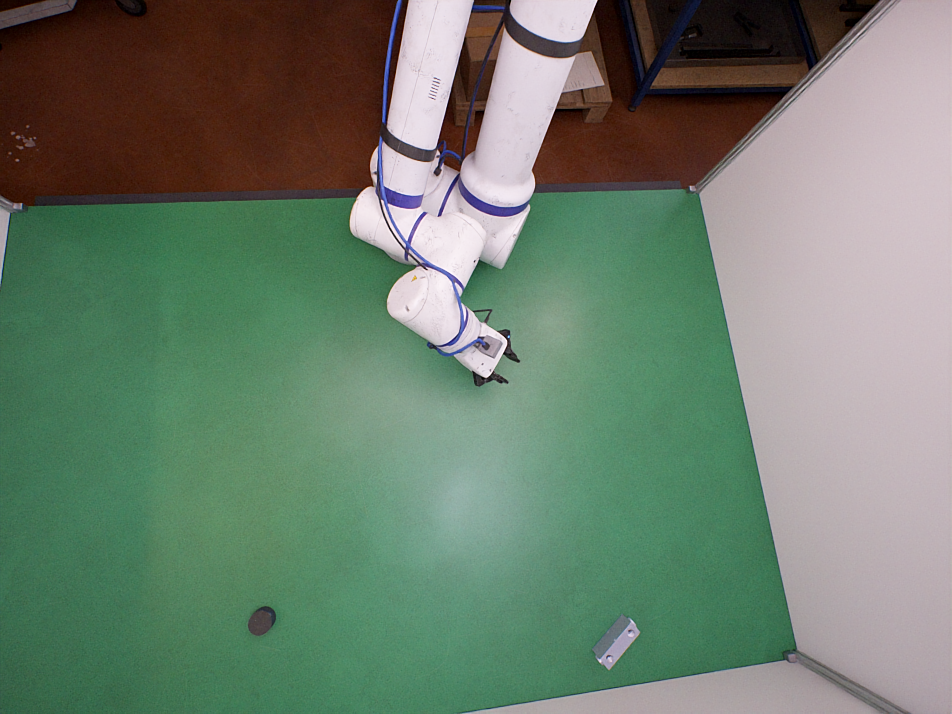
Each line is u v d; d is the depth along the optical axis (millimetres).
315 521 985
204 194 1125
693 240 1237
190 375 1025
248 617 933
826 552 933
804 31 2317
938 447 711
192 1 2154
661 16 2207
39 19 2051
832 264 872
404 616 963
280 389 1038
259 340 1058
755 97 2379
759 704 874
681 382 1143
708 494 1088
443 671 948
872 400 812
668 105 2309
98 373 1005
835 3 2353
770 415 1061
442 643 959
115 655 895
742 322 1133
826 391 906
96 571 923
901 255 746
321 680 922
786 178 966
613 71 2320
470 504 1026
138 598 920
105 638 899
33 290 1030
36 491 943
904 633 785
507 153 741
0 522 924
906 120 724
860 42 788
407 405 1060
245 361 1044
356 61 2175
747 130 2326
